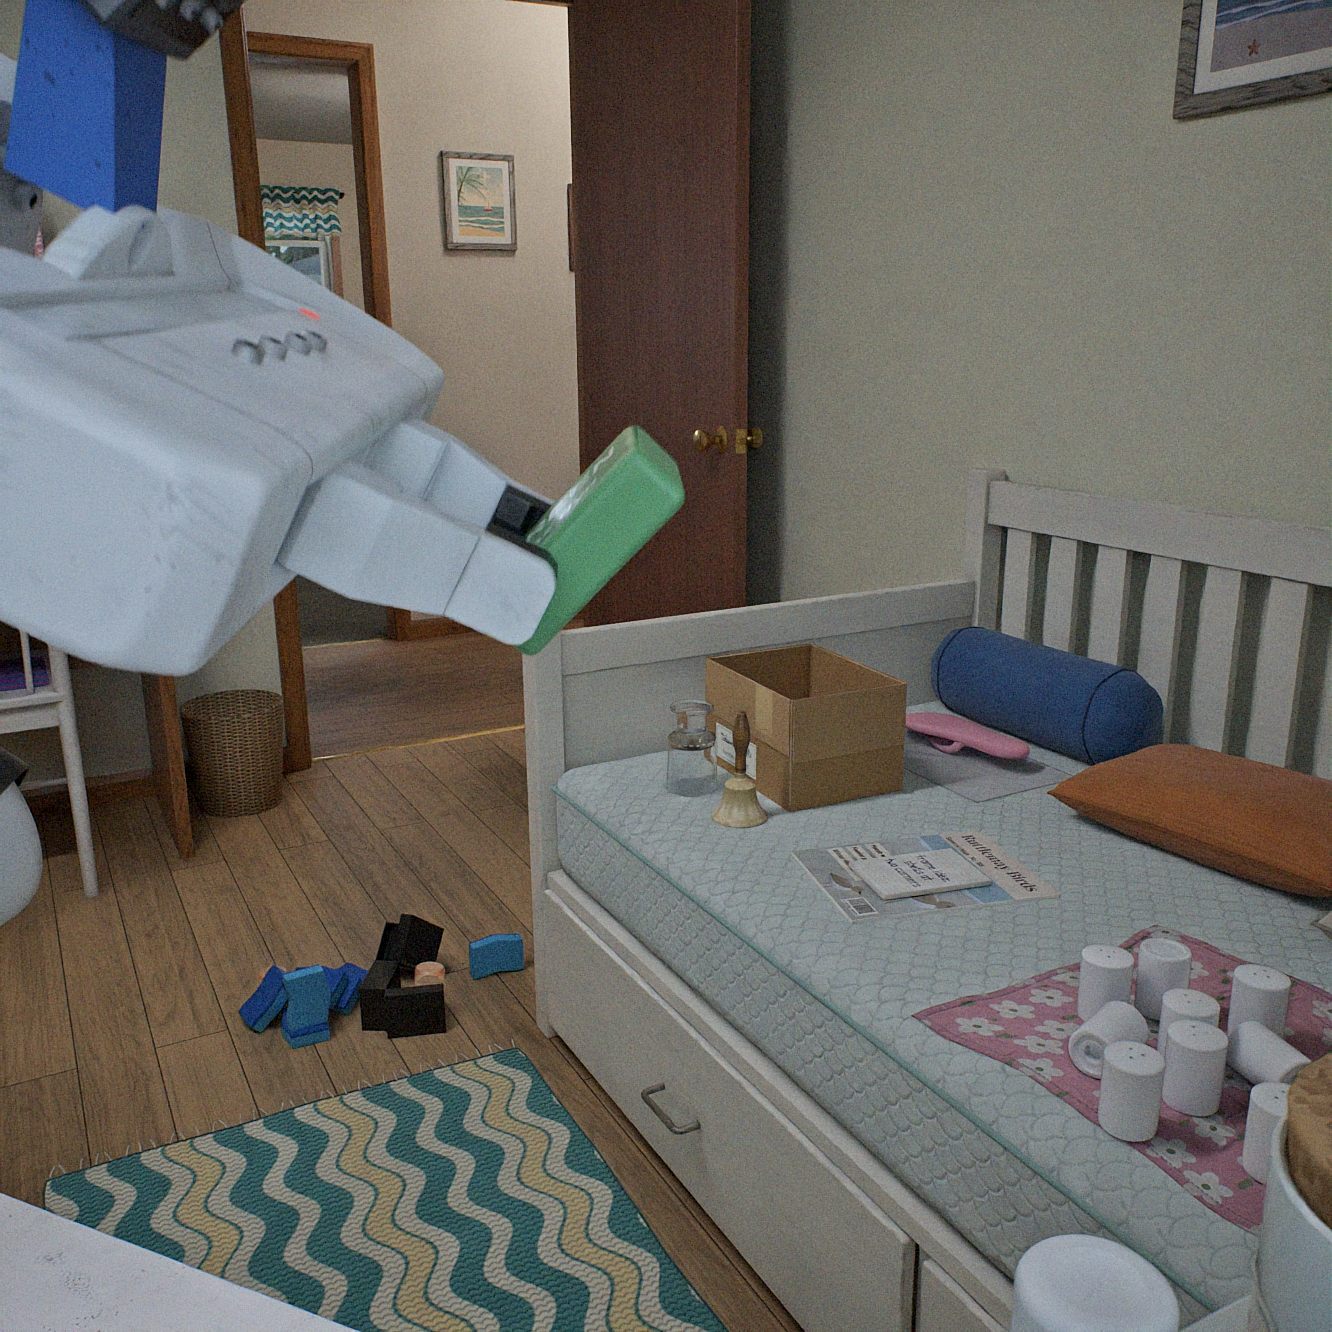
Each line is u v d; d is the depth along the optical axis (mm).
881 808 1829
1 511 173
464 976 2362
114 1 223
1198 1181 1030
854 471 2790
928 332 2515
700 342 2947
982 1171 1166
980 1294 1186
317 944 2491
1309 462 1828
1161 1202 1013
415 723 3880
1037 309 2251
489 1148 1863
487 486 301
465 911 2625
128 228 245
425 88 4491
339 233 8867
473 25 4521
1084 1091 1149
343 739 3735
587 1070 2061
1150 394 2058
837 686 2025
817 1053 1398
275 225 8685
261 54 4233
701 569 3085
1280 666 1859
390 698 4145
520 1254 1650
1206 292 1942
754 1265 1575
